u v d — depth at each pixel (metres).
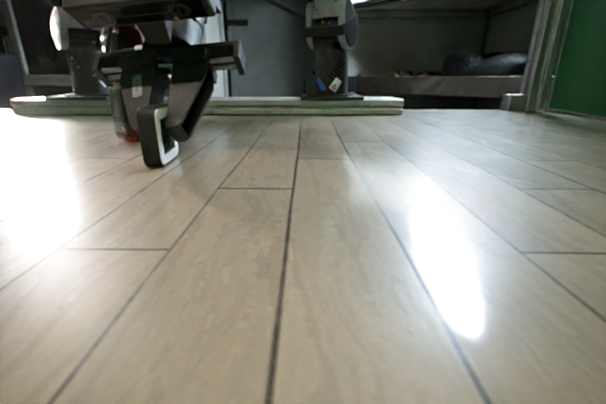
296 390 0.089
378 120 0.633
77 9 0.291
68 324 0.113
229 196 0.234
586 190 0.245
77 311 0.119
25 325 0.113
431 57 2.335
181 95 0.323
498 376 0.093
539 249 0.162
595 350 0.102
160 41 0.330
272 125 0.570
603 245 0.166
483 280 0.137
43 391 0.089
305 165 0.314
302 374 0.094
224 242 0.169
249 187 0.252
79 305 0.123
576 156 0.348
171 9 0.295
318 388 0.090
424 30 2.279
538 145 0.404
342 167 0.307
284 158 0.341
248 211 0.208
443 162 0.325
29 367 0.096
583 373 0.094
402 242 0.169
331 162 0.325
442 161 0.329
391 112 0.722
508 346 0.104
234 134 0.483
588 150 0.376
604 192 0.241
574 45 0.749
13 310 0.120
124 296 0.128
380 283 0.135
